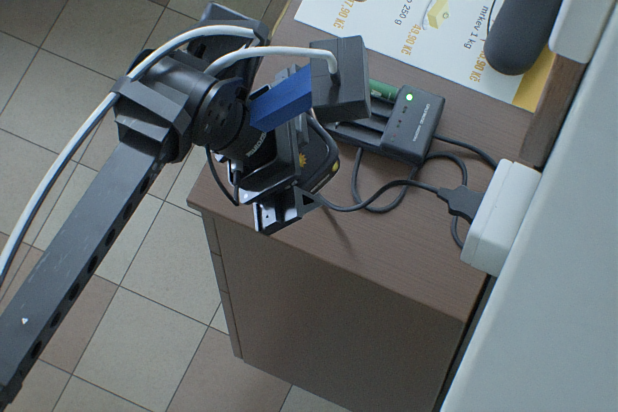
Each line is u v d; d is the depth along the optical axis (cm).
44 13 242.4
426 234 141.1
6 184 231.2
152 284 225.0
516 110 145.8
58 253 102.8
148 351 221.2
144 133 107.5
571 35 74.5
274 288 161.5
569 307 13.9
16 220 229.0
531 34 144.6
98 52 239.7
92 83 237.6
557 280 14.0
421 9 149.9
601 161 14.5
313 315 164.7
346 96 114.4
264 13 242.1
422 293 138.9
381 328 156.5
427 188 125.5
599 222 14.2
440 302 138.6
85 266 102.8
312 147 129.4
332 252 140.5
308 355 184.8
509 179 121.6
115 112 110.5
